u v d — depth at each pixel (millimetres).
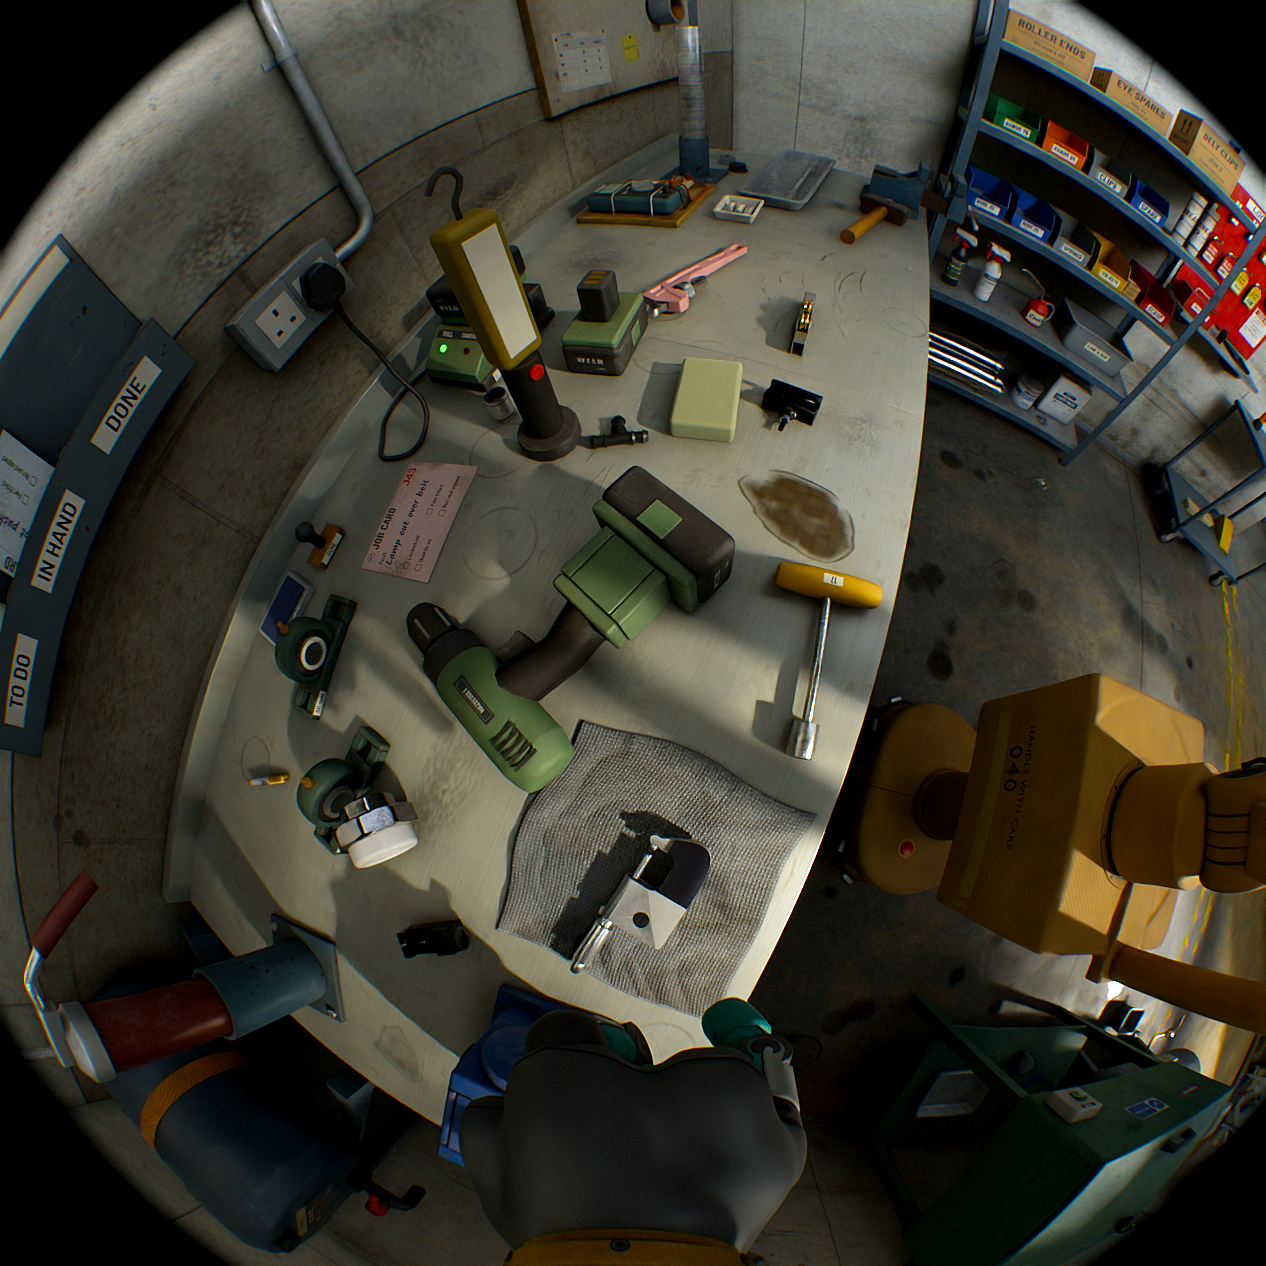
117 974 178
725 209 588
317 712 394
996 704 601
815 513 416
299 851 362
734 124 945
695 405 429
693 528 336
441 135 311
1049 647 1218
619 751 371
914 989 978
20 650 106
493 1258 202
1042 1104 326
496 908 341
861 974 1016
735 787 355
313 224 266
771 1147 62
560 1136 59
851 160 938
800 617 391
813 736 341
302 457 437
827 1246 295
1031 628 1242
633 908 316
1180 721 347
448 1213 280
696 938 324
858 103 686
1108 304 847
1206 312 391
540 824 358
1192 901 816
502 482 454
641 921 312
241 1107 157
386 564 438
